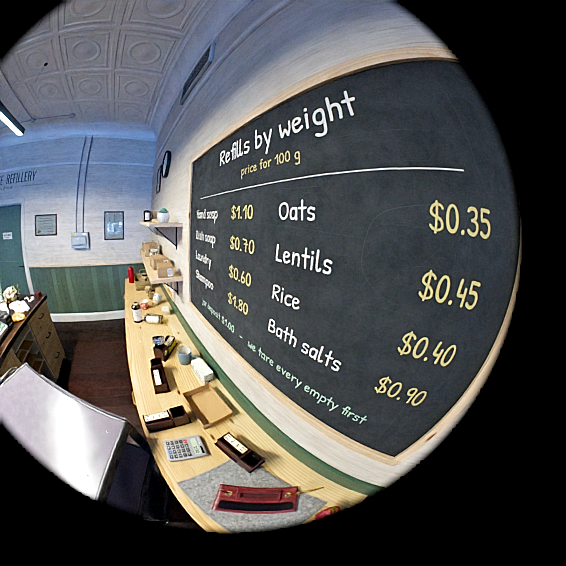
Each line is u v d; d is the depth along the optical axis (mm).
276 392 374
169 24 550
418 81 74
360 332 225
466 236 78
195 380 697
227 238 600
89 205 2101
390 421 102
